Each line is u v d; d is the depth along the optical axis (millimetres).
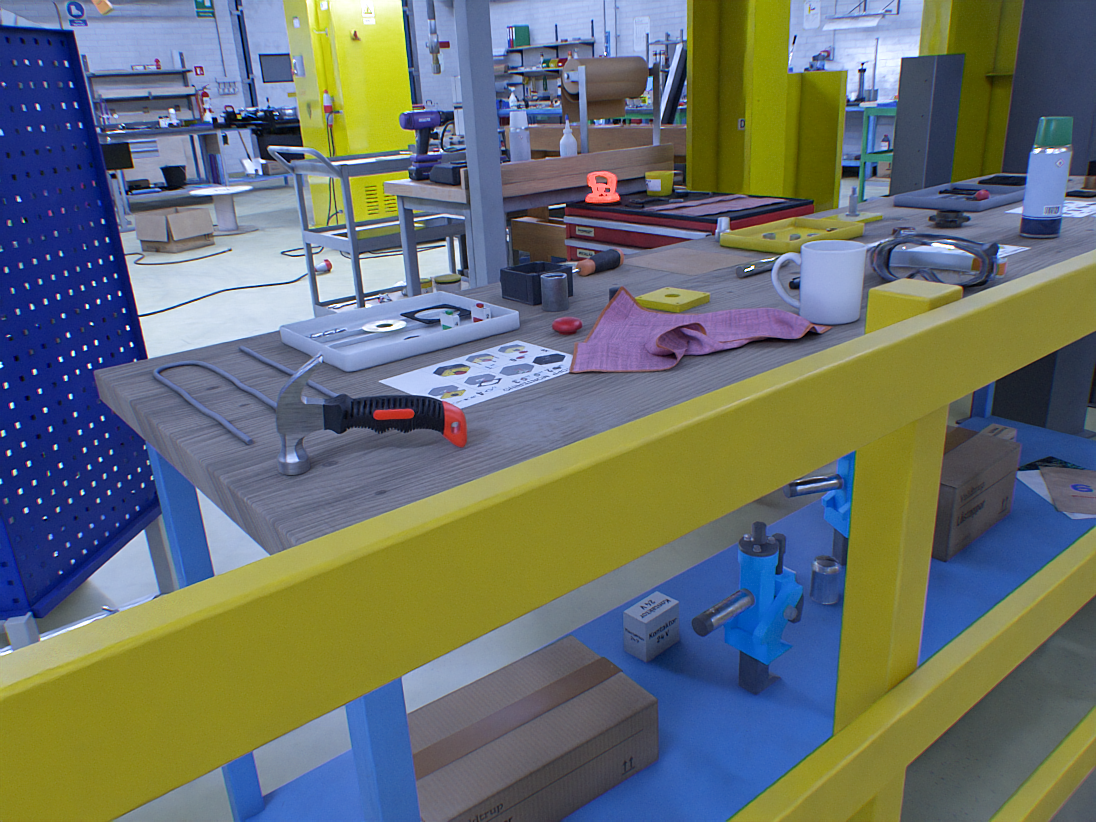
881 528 854
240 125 8574
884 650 890
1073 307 879
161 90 12384
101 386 1092
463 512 447
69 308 1714
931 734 924
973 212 1869
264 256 6983
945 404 756
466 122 2530
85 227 1763
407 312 1252
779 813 757
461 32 2436
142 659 358
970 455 1957
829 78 3214
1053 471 2252
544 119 13028
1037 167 1535
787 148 3395
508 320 1166
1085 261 895
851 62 9885
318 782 1378
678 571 2242
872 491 850
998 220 1763
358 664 428
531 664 1436
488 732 1289
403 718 760
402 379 1005
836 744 830
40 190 1636
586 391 935
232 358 1126
